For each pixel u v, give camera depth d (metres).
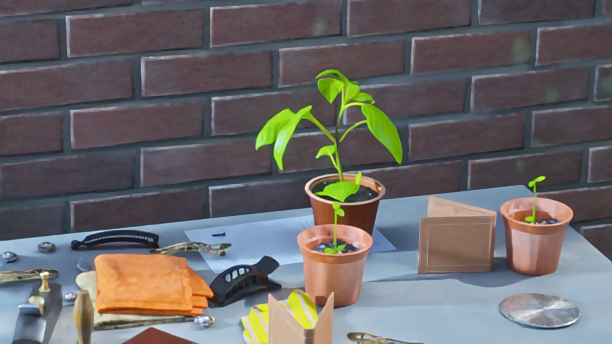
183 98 2.800
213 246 2.639
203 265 2.617
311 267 2.483
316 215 2.657
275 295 2.530
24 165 2.754
